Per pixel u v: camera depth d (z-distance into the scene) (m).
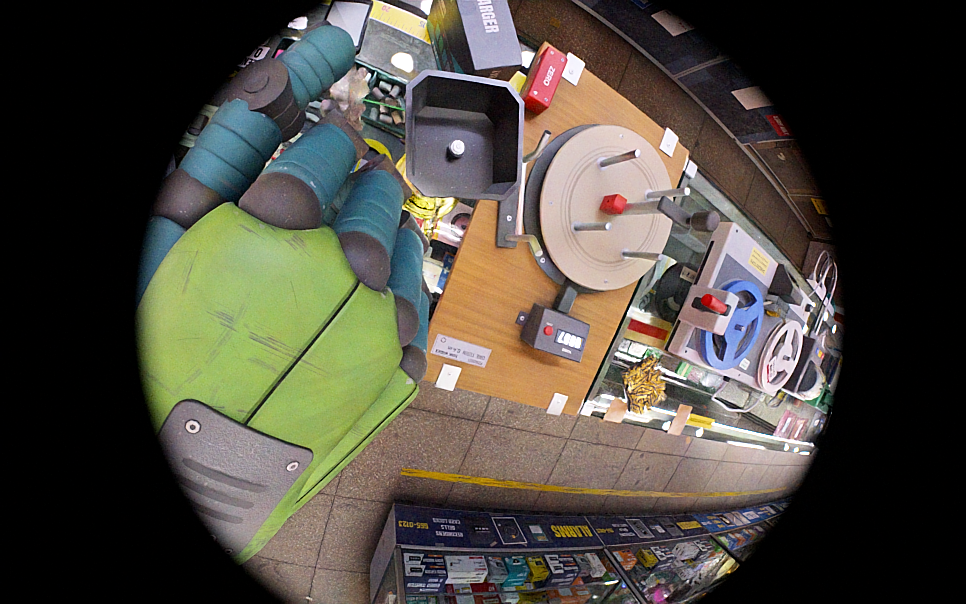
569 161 0.382
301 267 0.059
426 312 0.118
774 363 0.624
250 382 0.056
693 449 2.290
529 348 0.474
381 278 0.075
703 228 0.318
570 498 1.992
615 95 0.413
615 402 0.582
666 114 1.499
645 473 2.171
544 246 0.430
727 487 2.685
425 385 1.483
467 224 0.415
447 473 1.649
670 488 2.338
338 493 1.491
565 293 0.448
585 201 0.402
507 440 1.709
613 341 0.547
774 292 0.569
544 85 0.354
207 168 0.060
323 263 0.063
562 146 0.377
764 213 1.903
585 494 2.027
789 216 2.008
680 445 2.217
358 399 0.076
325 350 0.065
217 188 0.063
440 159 0.214
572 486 1.965
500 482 1.773
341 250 0.067
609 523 1.993
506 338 0.458
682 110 1.521
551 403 0.511
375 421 0.091
